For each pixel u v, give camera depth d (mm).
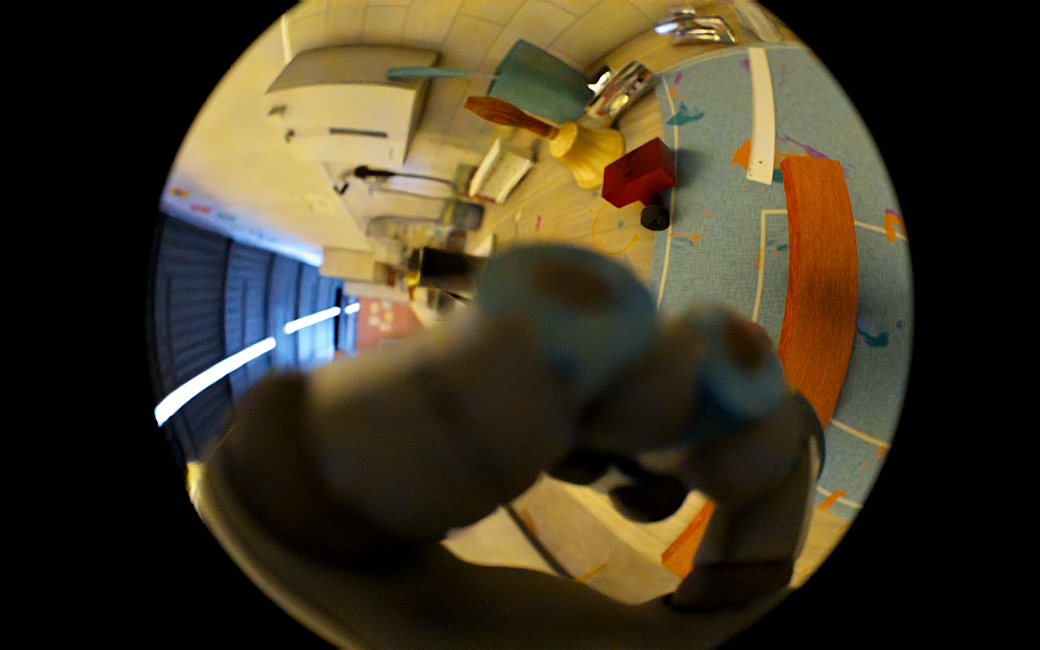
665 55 130
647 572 699
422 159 591
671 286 162
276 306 3040
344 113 224
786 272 85
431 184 768
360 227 1336
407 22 128
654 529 129
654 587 598
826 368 50
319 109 187
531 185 375
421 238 1640
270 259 2579
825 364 51
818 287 59
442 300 1089
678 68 122
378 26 114
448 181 747
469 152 564
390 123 285
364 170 527
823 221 50
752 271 107
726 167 114
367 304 6270
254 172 374
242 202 545
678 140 146
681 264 155
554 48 215
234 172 287
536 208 353
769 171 83
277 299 3064
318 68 118
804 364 64
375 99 215
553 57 194
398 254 1784
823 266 55
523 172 385
